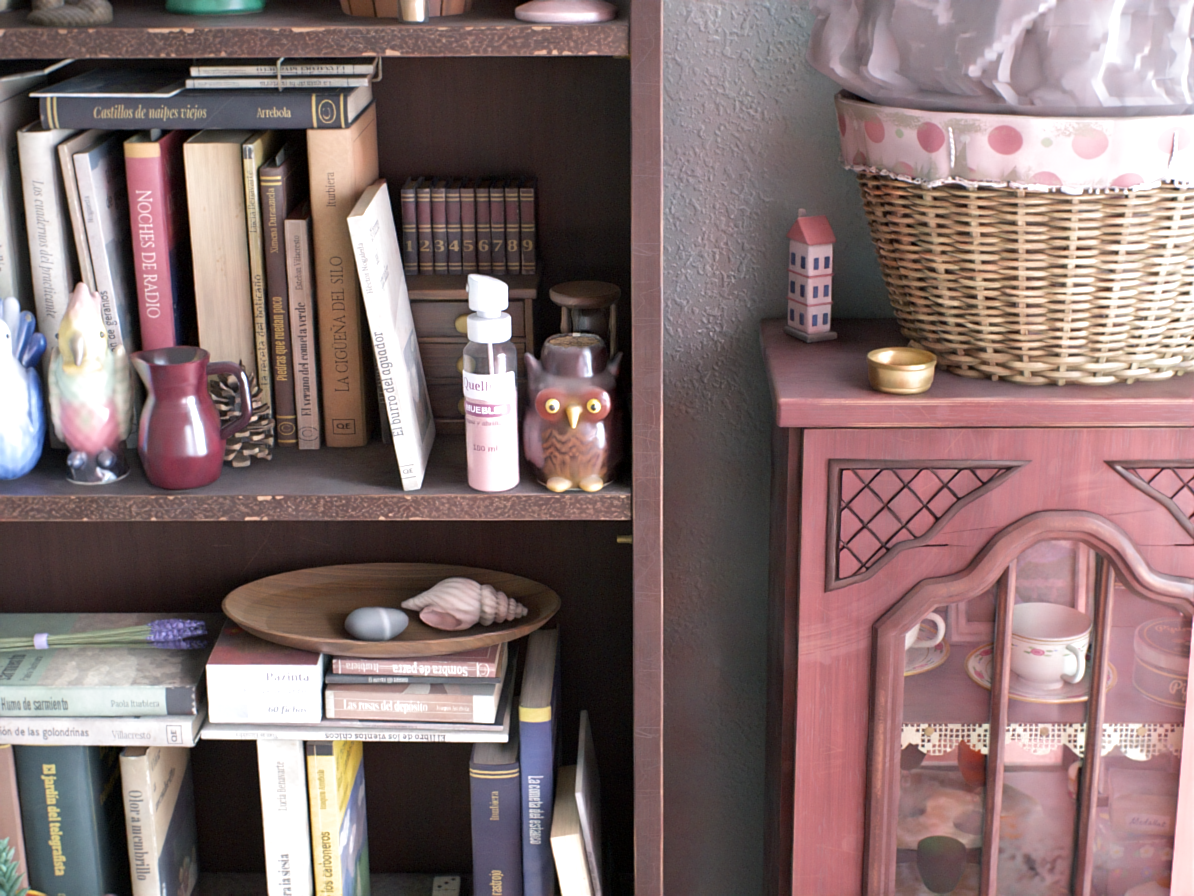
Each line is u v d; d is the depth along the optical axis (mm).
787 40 1588
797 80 1598
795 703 1533
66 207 1492
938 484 1460
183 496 1429
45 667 1588
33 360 1477
